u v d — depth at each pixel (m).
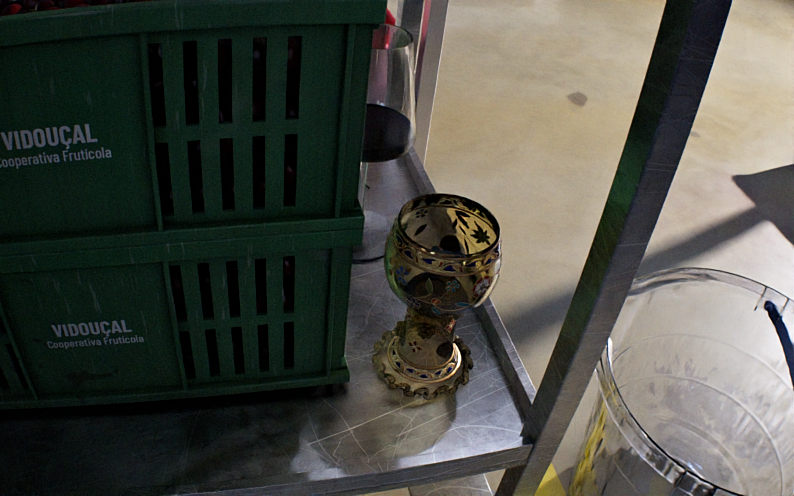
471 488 0.620
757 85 1.932
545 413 0.505
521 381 0.577
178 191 0.422
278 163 0.430
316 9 0.366
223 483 0.465
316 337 0.537
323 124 0.421
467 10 2.037
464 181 1.284
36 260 0.413
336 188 0.447
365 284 0.680
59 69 0.349
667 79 0.338
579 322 0.449
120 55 0.356
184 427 0.520
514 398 0.587
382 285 0.682
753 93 1.870
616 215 0.398
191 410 0.535
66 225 0.412
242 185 0.433
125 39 0.351
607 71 1.803
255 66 0.395
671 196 1.337
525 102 1.578
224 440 0.517
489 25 1.955
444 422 0.559
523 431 0.544
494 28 1.941
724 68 1.994
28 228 0.405
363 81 0.410
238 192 0.435
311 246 0.469
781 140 1.642
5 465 0.458
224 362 0.528
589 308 0.436
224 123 0.402
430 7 1.060
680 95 0.340
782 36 2.451
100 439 0.496
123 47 0.353
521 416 0.571
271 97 0.400
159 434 0.511
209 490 0.458
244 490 0.464
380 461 0.499
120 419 0.515
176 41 0.361
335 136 0.429
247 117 0.404
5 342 0.456
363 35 0.391
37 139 0.369
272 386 0.549
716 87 1.850
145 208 0.422
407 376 0.582
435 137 1.399
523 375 0.582
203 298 0.508
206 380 0.536
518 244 1.154
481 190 1.267
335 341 0.545
